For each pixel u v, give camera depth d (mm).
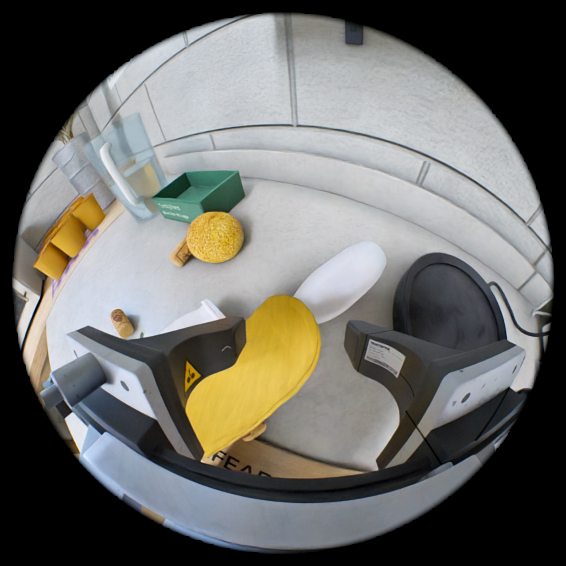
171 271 198
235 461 90
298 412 115
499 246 129
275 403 101
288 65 113
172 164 365
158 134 296
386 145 160
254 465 88
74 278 225
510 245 112
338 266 131
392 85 89
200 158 312
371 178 200
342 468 82
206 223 174
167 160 357
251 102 181
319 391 122
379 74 85
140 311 171
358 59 78
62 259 244
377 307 155
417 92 80
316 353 113
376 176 193
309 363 109
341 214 227
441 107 76
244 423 92
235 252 191
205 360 69
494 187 95
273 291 172
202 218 178
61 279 235
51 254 199
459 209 148
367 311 154
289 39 76
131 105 208
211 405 98
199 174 256
